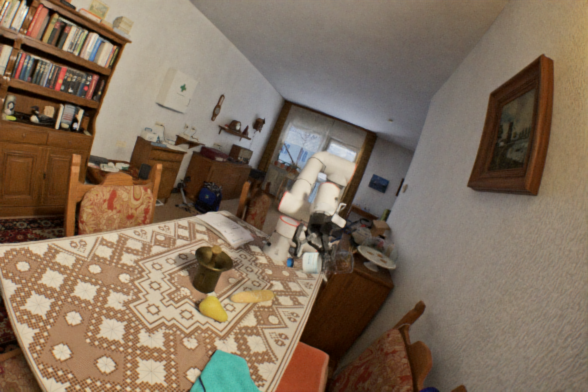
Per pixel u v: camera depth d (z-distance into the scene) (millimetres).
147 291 560
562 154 280
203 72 3027
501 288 364
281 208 820
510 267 367
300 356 719
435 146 1546
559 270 196
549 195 305
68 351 251
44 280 361
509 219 454
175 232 979
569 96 260
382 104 3155
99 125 1957
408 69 1903
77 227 1496
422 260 989
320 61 2727
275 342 566
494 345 273
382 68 2160
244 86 4071
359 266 1292
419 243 1138
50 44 1036
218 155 3470
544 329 162
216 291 714
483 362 269
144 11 1833
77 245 557
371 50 1935
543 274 240
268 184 2014
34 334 226
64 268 443
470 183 724
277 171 6068
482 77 915
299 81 3904
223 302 671
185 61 2655
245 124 4668
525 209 392
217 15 2441
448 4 920
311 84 3790
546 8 313
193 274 750
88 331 328
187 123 3181
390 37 1587
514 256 370
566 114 273
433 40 1315
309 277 1077
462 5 855
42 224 1236
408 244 1312
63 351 242
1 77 781
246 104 4389
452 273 658
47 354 210
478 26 908
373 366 502
